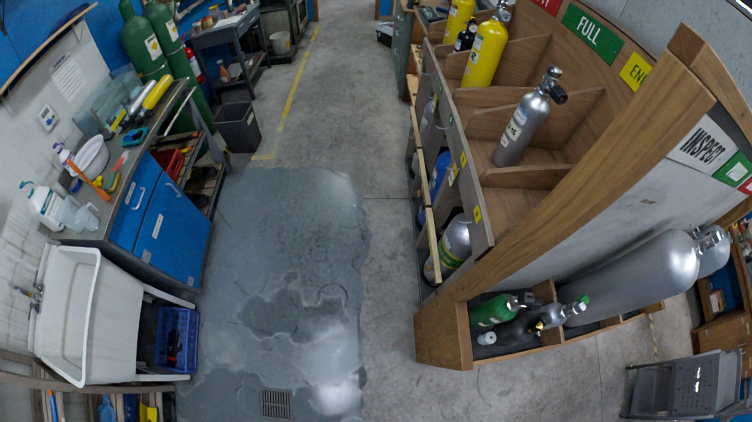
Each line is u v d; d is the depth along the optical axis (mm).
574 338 852
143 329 1243
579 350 1412
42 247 531
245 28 1763
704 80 96
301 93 2375
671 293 408
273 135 2082
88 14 473
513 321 754
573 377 1323
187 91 1169
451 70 956
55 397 287
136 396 894
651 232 530
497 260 528
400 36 2026
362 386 1289
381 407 1240
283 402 1200
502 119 731
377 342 1414
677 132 138
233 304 1428
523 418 1209
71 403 461
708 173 259
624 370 1316
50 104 471
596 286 672
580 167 282
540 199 730
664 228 513
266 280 1521
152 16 910
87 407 544
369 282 1575
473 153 790
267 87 2421
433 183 1303
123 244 769
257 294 1475
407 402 1261
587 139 698
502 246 507
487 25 677
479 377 1340
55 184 602
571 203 305
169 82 1006
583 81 659
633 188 321
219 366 1239
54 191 585
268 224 1696
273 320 1414
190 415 1052
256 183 1841
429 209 1227
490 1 1203
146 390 854
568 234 343
